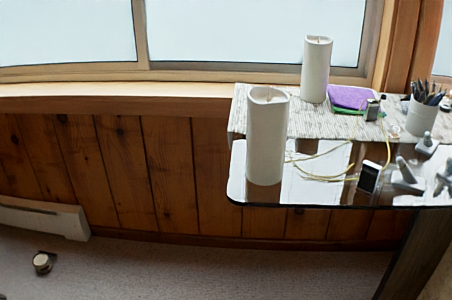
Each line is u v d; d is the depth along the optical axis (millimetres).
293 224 1424
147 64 1202
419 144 781
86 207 1467
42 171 1378
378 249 1463
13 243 1463
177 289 1325
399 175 687
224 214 1419
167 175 1330
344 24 1115
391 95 1030
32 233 1531
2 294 1187
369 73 1150
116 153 1293
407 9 919
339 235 1445
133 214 1462
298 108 948
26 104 1189
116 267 1404
